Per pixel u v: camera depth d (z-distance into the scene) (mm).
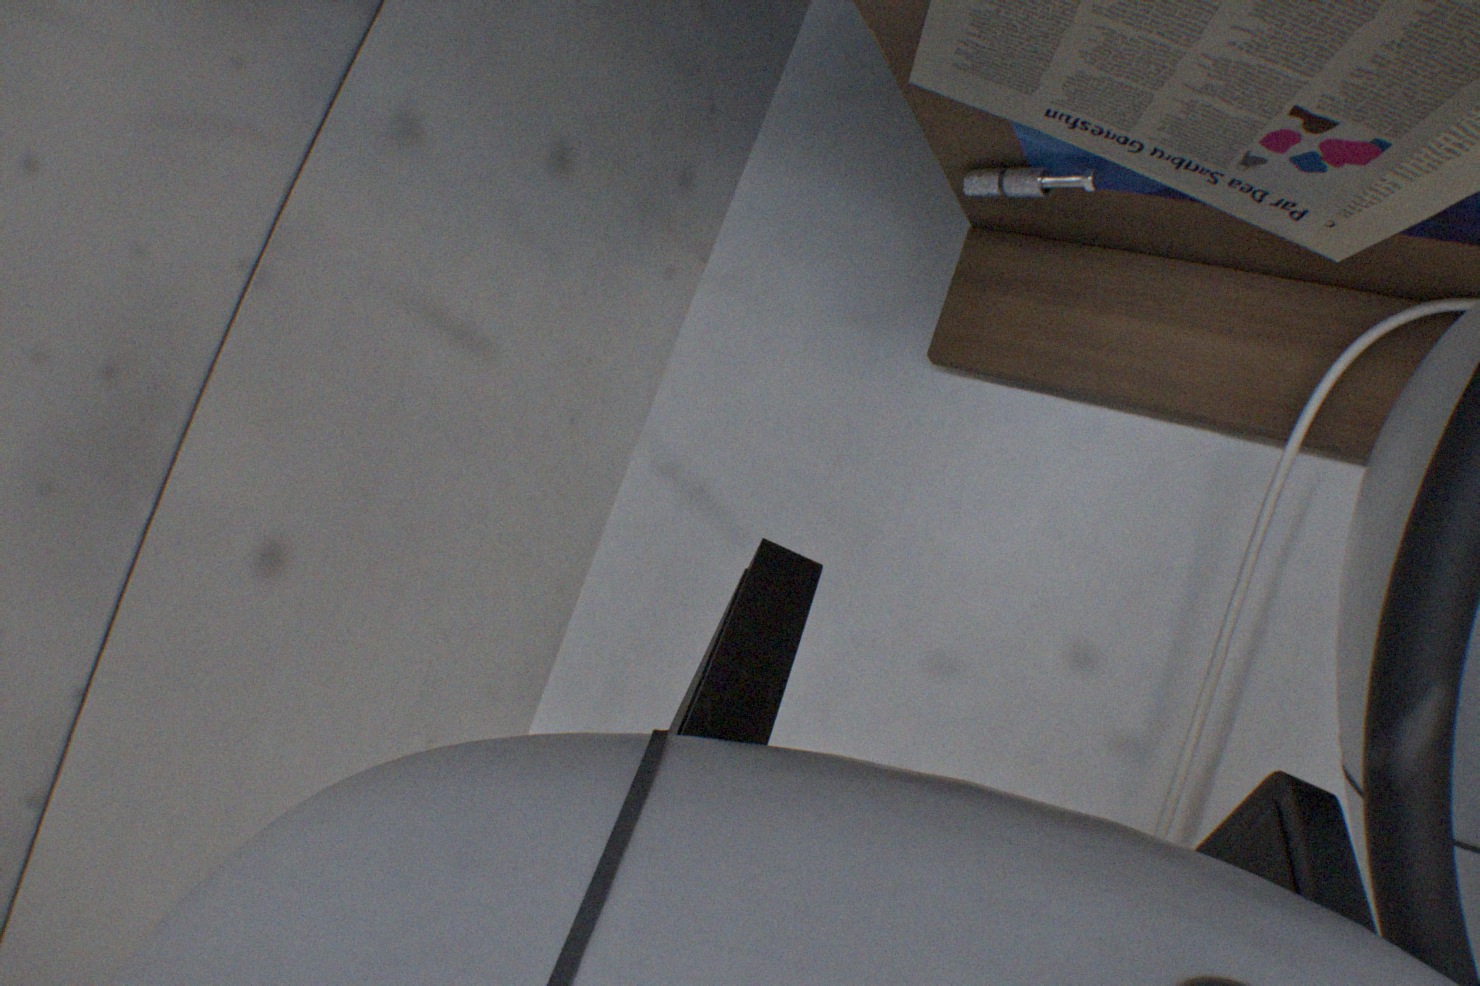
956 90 498
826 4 789
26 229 372
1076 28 415
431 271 553
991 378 646
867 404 679
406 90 507
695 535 708
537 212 609
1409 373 504
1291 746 513
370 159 501
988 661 599
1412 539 64
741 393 723
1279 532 545
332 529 539
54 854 439
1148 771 543
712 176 746
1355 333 521
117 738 456
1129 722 554
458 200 556
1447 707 63
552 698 723
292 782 553
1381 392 508
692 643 687
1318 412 520
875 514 656
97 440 418
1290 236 504
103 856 461
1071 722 568
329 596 547
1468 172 398
